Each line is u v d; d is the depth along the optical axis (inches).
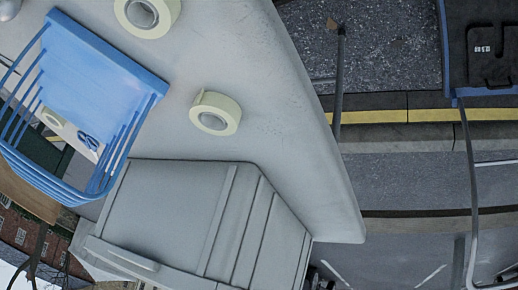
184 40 9.62
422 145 49.10
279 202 19.20
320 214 21.04
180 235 15.21
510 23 19.74
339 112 30.75
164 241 15.40
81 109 14.81
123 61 10.68
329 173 15.18
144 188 18.53
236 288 13.64
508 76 25.58
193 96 12.42
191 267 13.78
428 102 42.93
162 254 14.93
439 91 40.90
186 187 17.02
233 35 8.94
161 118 14.80
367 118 51.00
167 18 7.92
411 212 48.33
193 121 12.72
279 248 19.30
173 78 11.66
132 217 17.50
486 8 20.77
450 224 42.33
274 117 12.24
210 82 11.32
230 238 14.03
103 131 16.61
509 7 18.35
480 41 24.25
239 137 14.40
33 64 10.00
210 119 12.92
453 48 28.18
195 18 8.64
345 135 56.55
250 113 12.44
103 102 13.40
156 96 11.73
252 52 9.40
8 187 26.60
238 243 14.37
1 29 10.62
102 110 14.19
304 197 18.89
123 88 11.87
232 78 10.80
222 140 15.11
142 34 8.71
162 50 10.31
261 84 10.68
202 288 12.60
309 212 21.21
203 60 10.31
